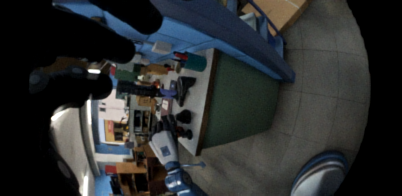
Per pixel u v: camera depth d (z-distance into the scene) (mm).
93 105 3989
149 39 501
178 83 552
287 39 938
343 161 215
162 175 2548
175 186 330
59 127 1091
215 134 582
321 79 644
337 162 253
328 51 562
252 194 937
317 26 620
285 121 907
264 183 884
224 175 1356
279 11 892
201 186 1671
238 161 1244
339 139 384
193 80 560
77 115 2306
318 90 666
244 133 739
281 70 642
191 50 620
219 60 538
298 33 823
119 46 63
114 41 58
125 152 5083
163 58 970
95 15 228
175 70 754
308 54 754
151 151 2410
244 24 377
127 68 1022
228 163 1355
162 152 424
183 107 647
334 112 498
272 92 924
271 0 951
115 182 1734
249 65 675
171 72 848
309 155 610
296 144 759
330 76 562
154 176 2418
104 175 3100
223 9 316
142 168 2250
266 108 886
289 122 871
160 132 457
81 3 141
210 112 544
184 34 410
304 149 675
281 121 942
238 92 640
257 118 814
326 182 233
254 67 725
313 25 658
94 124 4021
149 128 4349
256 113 792
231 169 1293
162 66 867
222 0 532
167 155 418
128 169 2022
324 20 527
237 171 1214
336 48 475
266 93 850
